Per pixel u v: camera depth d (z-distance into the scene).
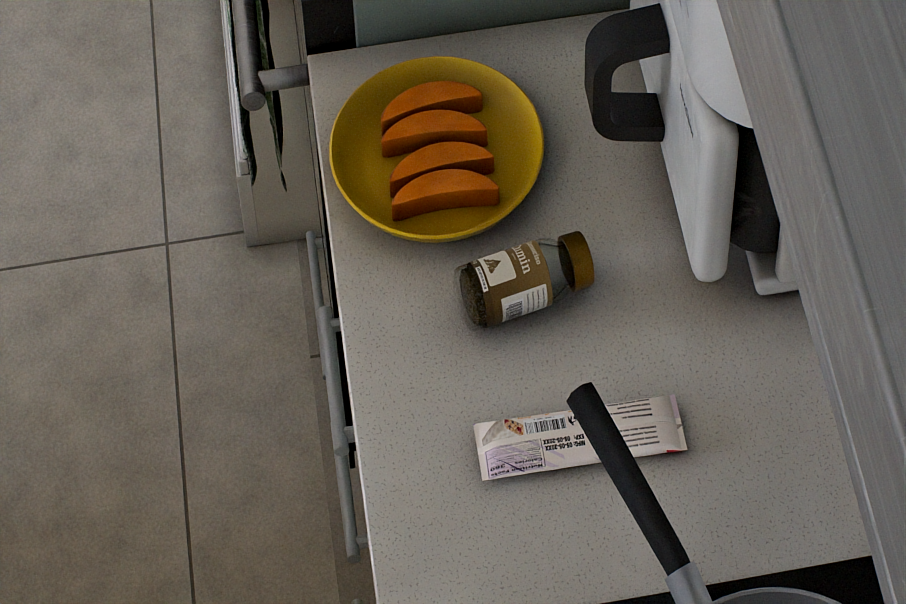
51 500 2.610
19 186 2.899
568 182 1.663
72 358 2.732
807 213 0.688
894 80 0.665
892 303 0.631
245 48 1.875
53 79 3.010
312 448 2.644
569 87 1.719
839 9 0.690
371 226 1.644
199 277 2.800
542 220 1.642
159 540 2.574
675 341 1.574
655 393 1.549
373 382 1.561
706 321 1.584
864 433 0.647
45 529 2.586
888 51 0.671
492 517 1.493
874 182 0.654
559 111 1.705
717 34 1.415
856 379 0.650
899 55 0.668
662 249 1.623
